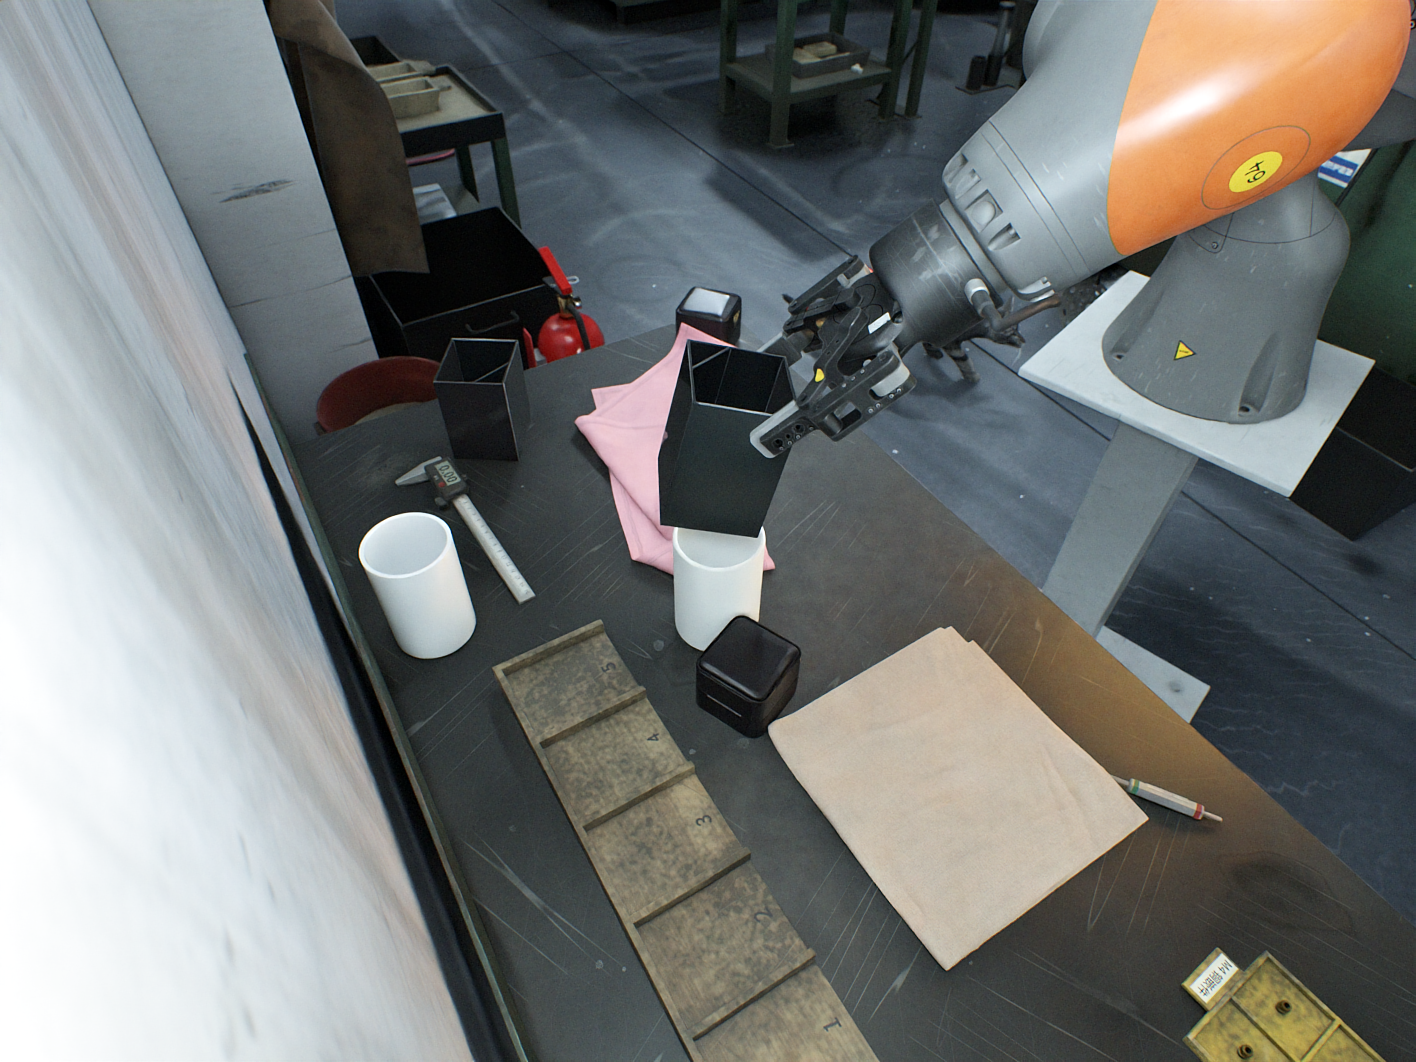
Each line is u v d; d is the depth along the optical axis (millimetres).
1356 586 1857
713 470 552
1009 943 583
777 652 677
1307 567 1894
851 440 943
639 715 693
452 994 466
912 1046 540
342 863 300
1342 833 1473
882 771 664
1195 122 395
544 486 887
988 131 454
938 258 471
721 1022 538
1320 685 1681
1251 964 573
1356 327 2094
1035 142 431
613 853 614
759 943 573
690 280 2697
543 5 4631
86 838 114
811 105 3700
